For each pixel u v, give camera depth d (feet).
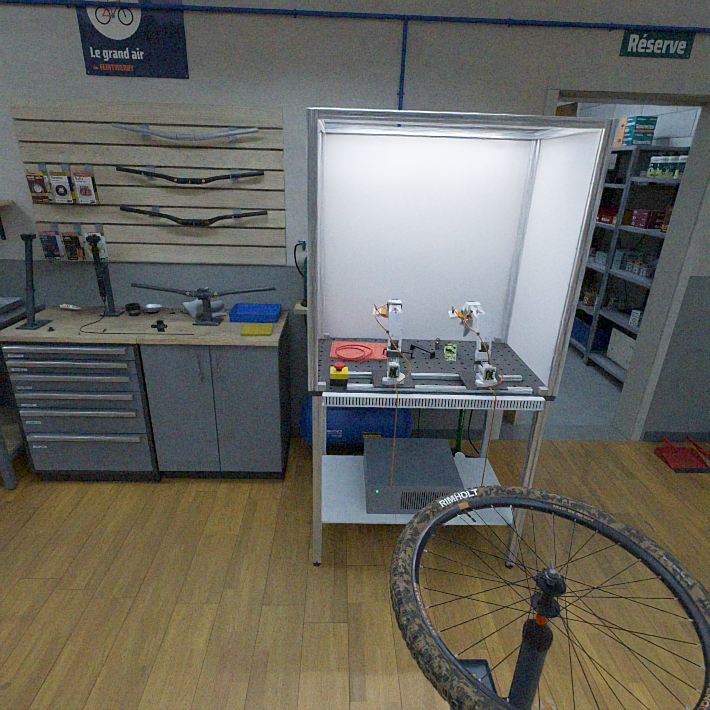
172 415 7.934
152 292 8.844
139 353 7.528
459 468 7.994
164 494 8.276
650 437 10.349
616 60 7.580
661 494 8.687
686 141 12.403
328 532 7.534
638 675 5.523
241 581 6.600
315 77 7.560
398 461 7.244
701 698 2.780
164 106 7.610
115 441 7.972
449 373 6.363
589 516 4.194
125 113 7.634
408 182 6.675
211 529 7.519
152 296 8.874
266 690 5.242
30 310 7.626
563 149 5.743
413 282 7.234
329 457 8.183
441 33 7.374
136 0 7.099
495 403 5.586
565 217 5.652
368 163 6.572
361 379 6.099
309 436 8.704
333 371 5.880
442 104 7.757
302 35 7.336
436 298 7.337
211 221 8.096
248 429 8.078
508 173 6.646
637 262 12.725
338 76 7.563
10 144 7.817
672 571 3.633
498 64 7.558
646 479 9.104
